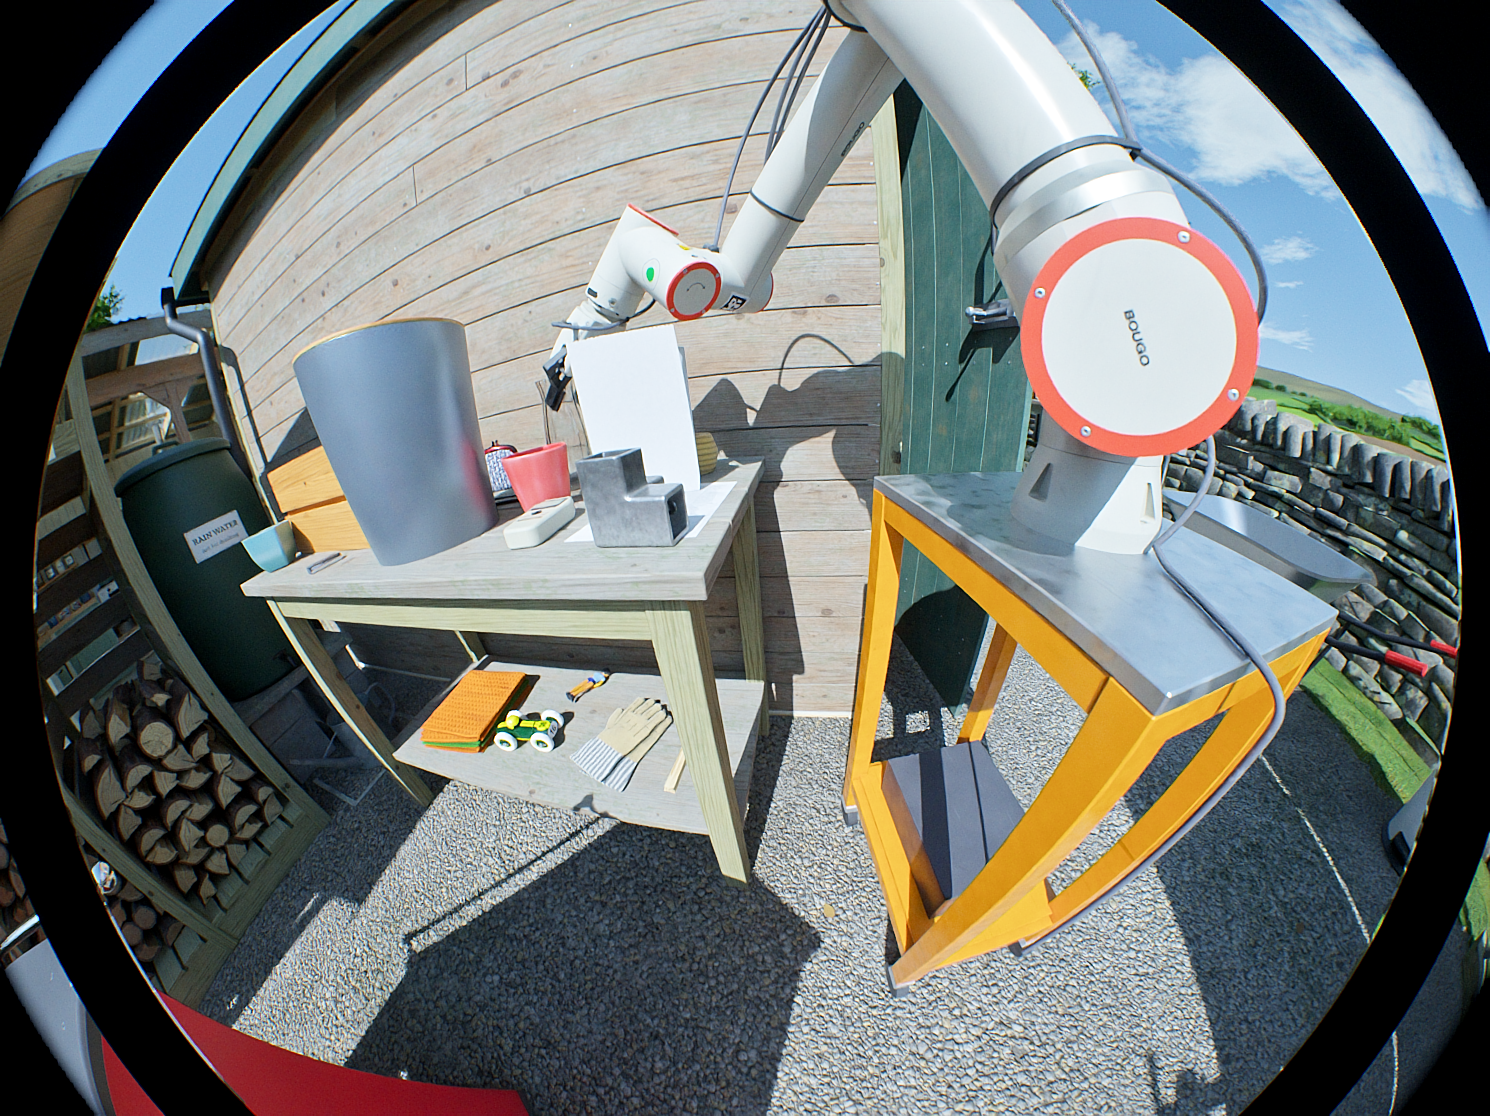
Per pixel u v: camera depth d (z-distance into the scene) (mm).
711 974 594
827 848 818
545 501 516
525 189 561
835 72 222
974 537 298
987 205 163
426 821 874
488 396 810
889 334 651
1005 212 149
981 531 308
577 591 357
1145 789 754
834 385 719
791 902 716
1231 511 1153
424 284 671
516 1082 384
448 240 617
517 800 962
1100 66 73
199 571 619
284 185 469
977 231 627
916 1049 433
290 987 384
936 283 832
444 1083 346
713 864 806
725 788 544
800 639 1040
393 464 380
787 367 714
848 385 715
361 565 469
